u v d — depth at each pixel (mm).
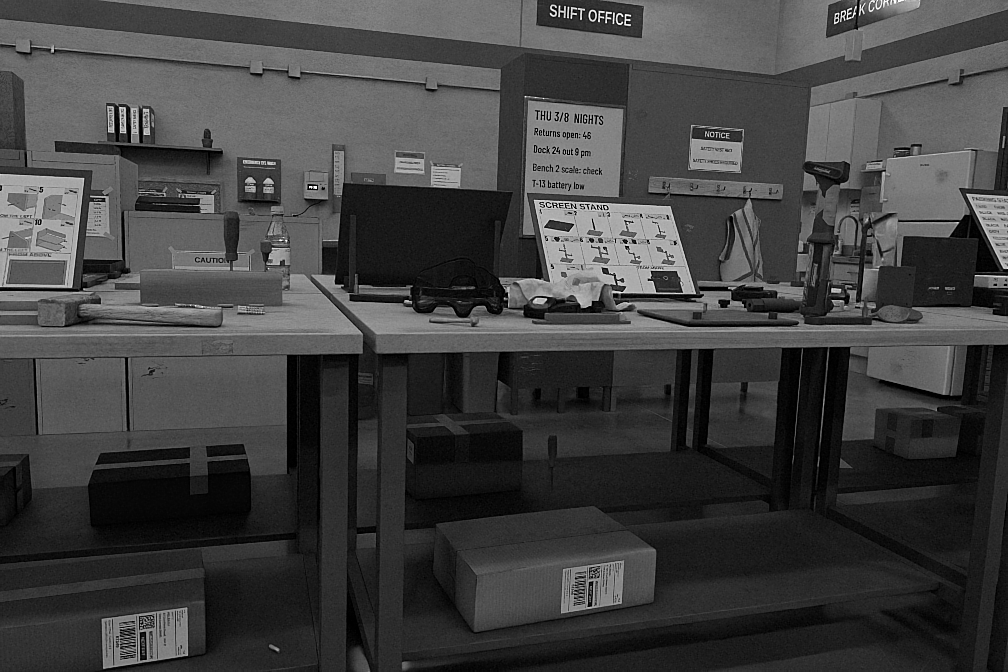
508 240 4454
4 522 2102
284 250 2015
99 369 3740
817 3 7523
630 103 4383
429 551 2036
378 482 1385
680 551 2093
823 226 1730
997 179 4880
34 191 1751
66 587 1535
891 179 5671
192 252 3794
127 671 1450
